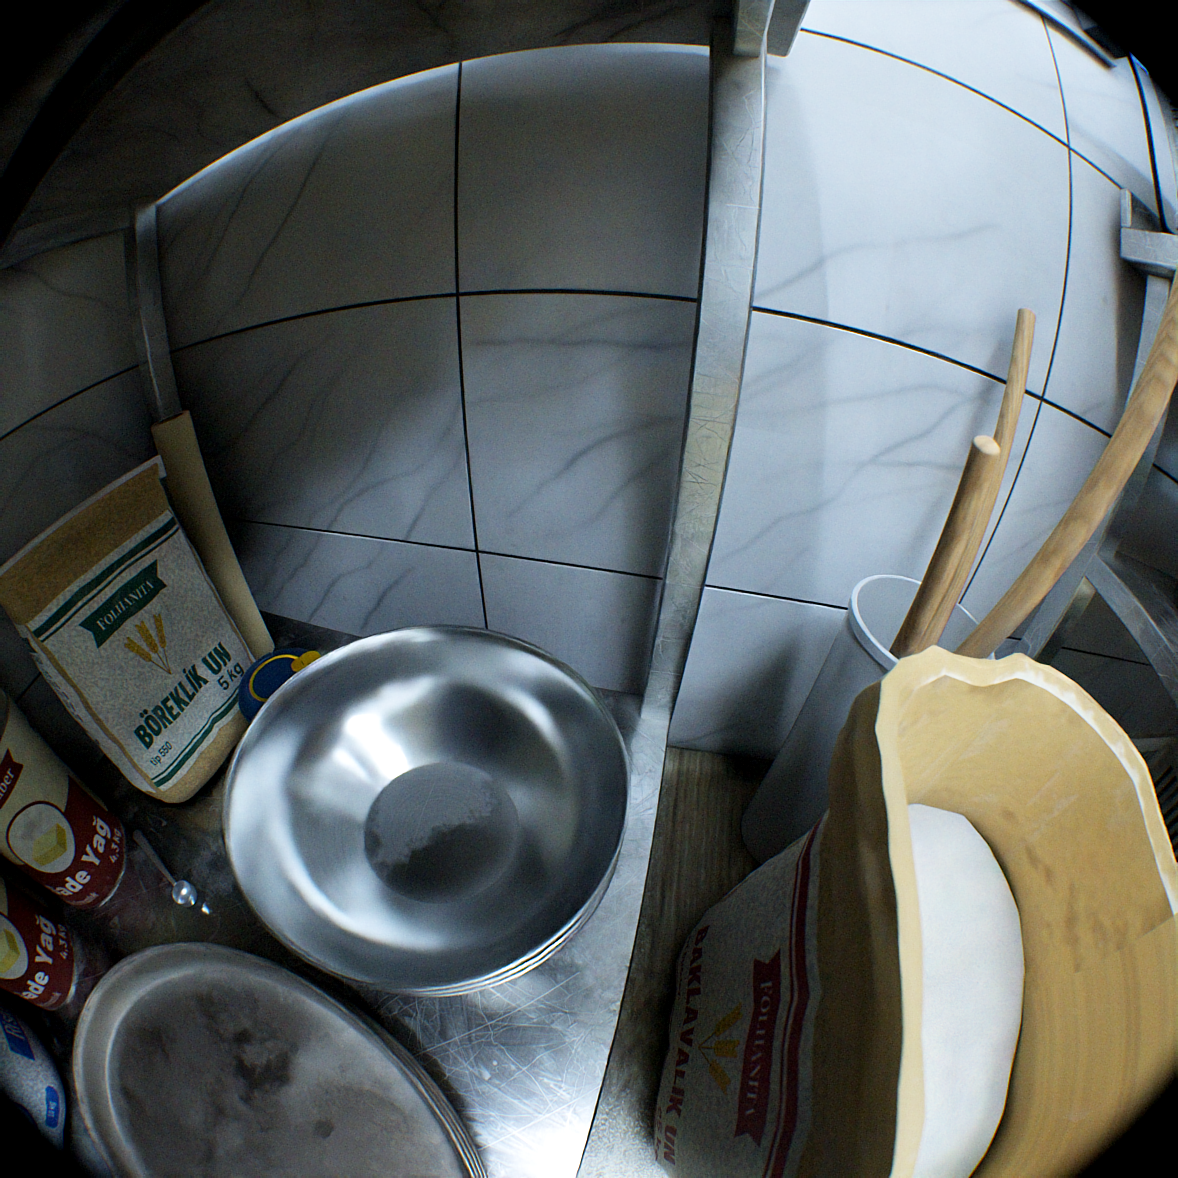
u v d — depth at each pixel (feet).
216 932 0.933
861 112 0.647
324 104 0.777
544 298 1.228
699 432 1.117
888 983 0.333
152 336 1.236
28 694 0.997
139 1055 0.400
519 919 0.948
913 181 0.732
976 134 0.532
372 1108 0.570
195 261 1.230
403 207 1.091
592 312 1.229
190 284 1.300
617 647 1.996
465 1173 0.434
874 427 1.221
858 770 0.604
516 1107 0.693
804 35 0.519
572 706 1.318
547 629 2.023
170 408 1.469
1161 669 0.577
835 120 0.693
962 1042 0.464
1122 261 0.500
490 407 1.479
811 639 1.747
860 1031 0.320
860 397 1.181
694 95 0.753
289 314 1.367
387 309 1.320
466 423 1.533
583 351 1.308
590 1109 0.697
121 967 0.566
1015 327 0.866
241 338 1.450
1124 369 0.724
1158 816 0.333
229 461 1.860
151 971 0.640
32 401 0.852
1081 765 0.595
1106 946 0.308
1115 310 0.629
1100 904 0.390
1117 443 0.455
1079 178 0.414
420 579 2.018
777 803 1.597
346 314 1.347
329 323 1.375
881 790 0.527
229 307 1.364
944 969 0.658
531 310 1.257
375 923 0.916
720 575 1.674
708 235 0.823
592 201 1.020
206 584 1.333
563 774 1.297
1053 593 1.144
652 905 1.668
